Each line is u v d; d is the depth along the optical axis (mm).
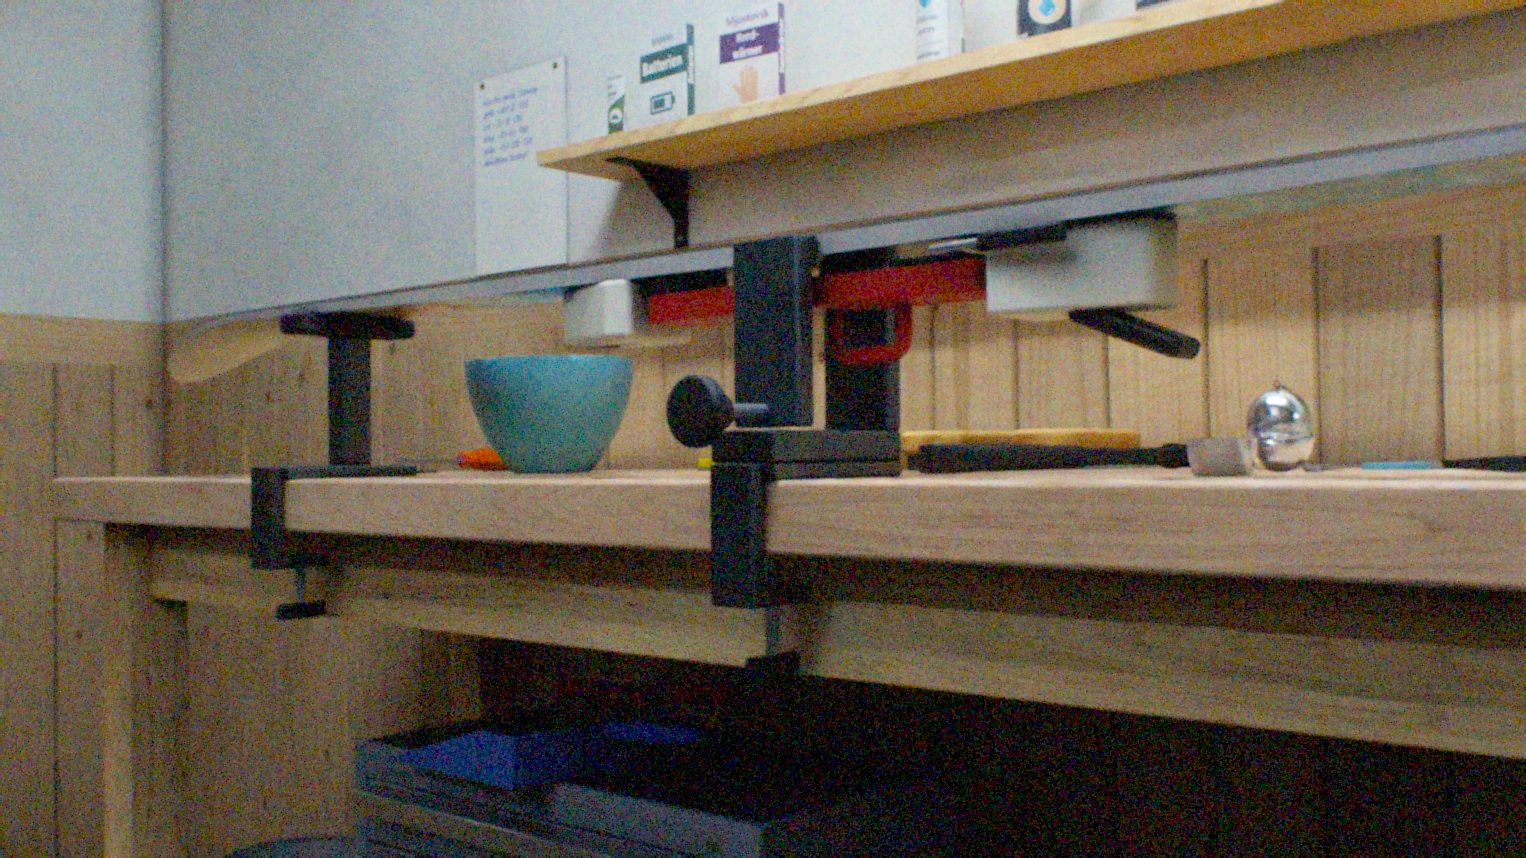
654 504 1019
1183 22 1279
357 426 1407
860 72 1717
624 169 1894
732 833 1213
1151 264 838
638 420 1966
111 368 2791
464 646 2045
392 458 2347
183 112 2820
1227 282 1416
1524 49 1241
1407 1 1222
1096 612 865
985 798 1596
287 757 2553
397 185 2343
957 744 1621
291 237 2555
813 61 1766
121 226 2811
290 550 1464
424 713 2290
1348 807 1335
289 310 1397
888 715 1684
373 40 2391
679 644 1097
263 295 2617
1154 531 768
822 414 1753
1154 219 839
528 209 2116
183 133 2819
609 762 1410
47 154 2707
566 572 1183
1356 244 1334
